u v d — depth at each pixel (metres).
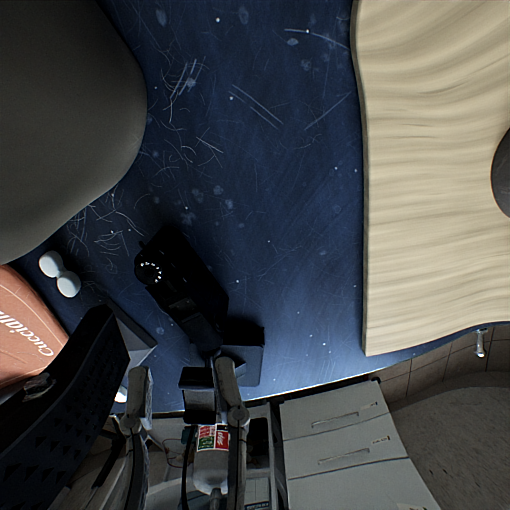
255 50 0.190
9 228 0.081
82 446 0.186
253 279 0.281
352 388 1.301
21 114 0.068
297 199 0.245
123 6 0.177
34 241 0.109
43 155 0.077
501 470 1.279
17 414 0.162
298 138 0.223
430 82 0.188
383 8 0.169
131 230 0.252
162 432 1.485
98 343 0.230
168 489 1.111
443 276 0.271
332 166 0.234
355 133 0.222
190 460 1.352
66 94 0.082
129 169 0.228
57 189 0.097
